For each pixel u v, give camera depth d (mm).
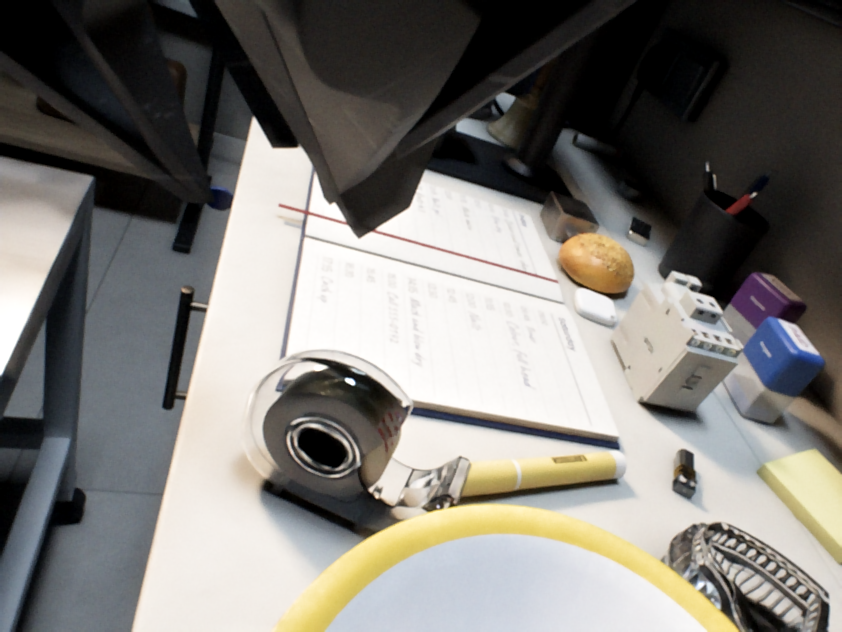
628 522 361
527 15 65
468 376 391
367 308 403
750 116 753
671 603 267
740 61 788
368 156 58
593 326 527
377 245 471
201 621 230
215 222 1736
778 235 680
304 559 264
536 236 602
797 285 645
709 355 430
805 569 392
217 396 312
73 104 160
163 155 171
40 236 582
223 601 238
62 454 836
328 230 459
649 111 952
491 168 705
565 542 268
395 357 377
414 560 234
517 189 687
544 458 351
